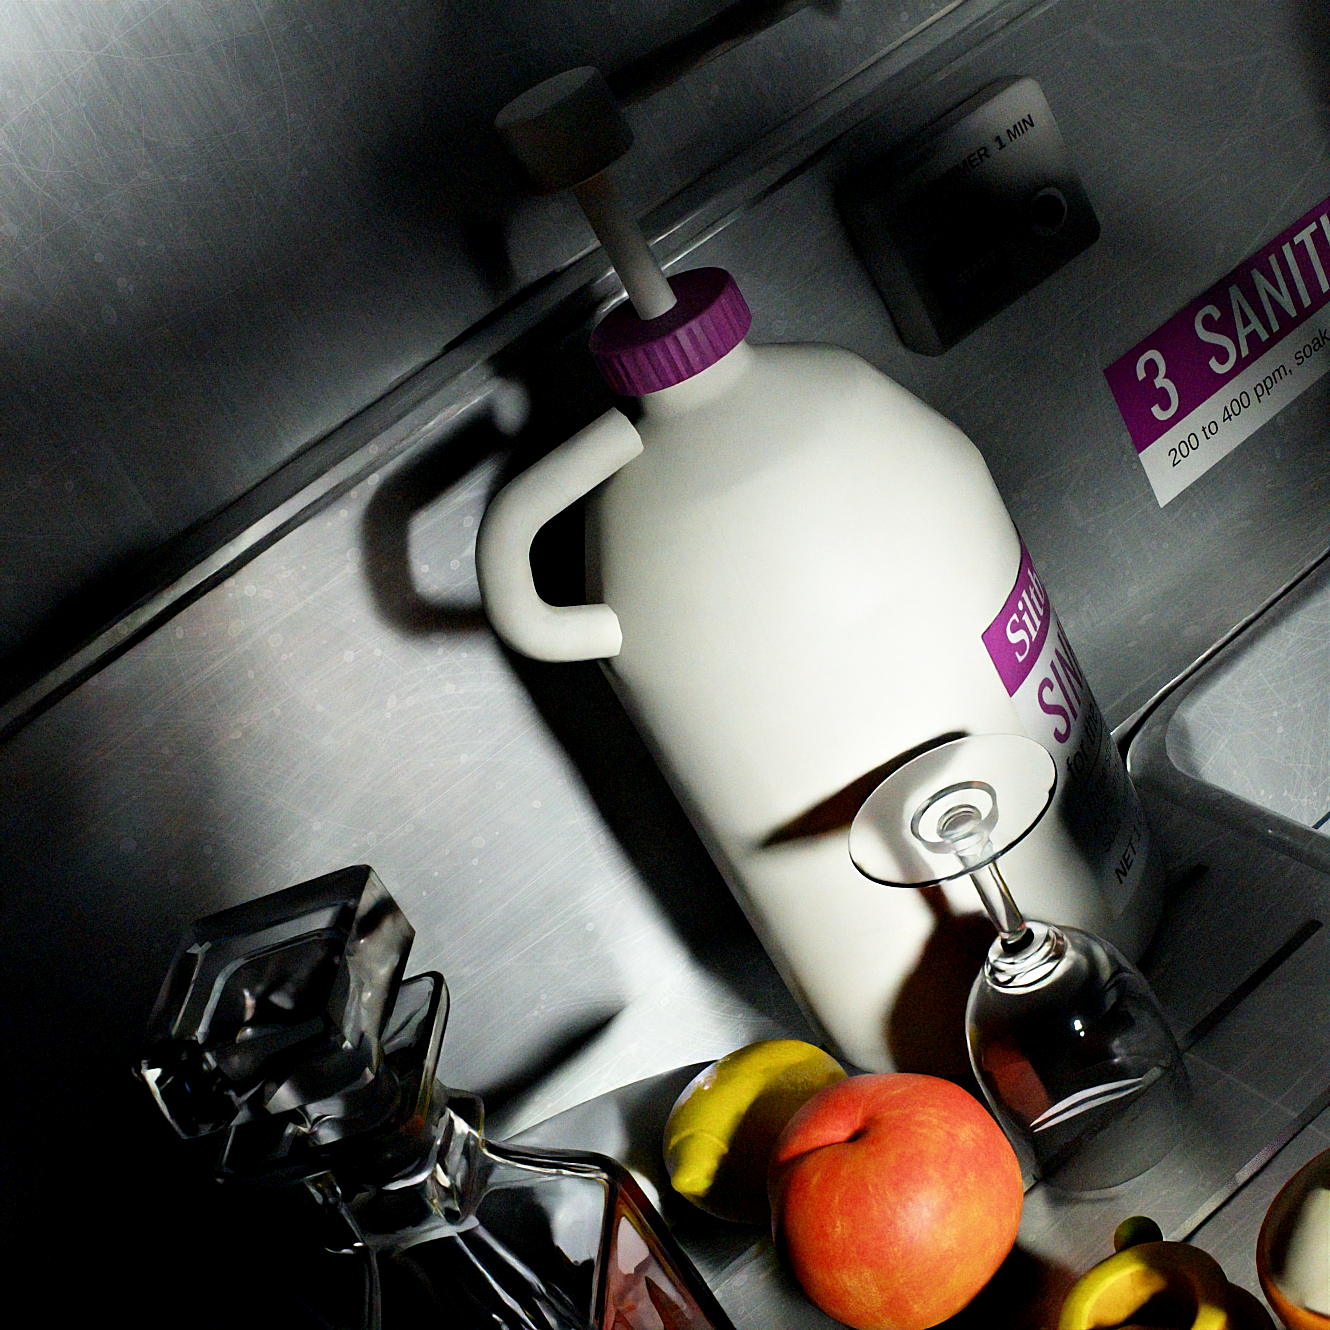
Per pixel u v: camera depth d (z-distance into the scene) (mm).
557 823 911
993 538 748
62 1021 832
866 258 908
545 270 885
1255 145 996
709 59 720
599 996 941
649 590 733
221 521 836
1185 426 1014
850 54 925
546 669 892
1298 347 1035
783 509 713
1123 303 982
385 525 846
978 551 738
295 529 830
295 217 833
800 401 727
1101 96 950
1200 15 965
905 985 786
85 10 777
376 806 872
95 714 810
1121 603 1021
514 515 723
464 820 891
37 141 780
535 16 857
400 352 865
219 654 827
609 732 912
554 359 862
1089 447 991
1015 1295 714
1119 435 998
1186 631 979
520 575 728
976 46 918
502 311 885
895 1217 676
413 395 849
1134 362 991
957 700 738
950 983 783
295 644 841
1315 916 793
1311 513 1007
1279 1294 574
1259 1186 702
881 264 900
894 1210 677
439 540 858
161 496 835
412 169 849
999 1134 710
